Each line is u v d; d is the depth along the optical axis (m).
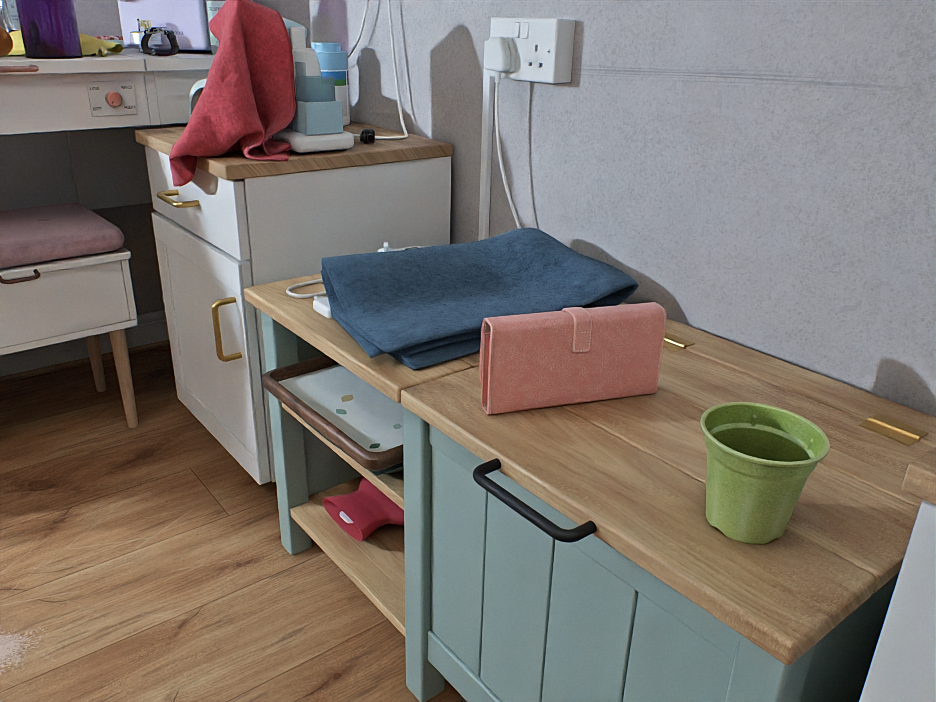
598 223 1.136
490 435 0.746
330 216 1.234
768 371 0.896
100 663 1.076
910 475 0.428
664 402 0.818
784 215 0.903
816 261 0.885
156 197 1.424
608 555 0.667
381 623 1.157
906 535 0.614
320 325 0.998
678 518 0.628
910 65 0.762
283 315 1.037
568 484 0.671
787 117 0.873
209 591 1.213
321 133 1.190
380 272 0.985
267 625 1.149
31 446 1.601
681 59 0.963
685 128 0.981
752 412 0.632
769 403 0.821
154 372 1.938
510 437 0.743
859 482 0.683
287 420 1.198
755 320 0.966
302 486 1.259
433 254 1.048
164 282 1.493
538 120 1.184
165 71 1.437
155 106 1.447
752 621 0.525
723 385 0.859
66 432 1.656
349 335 0.970
